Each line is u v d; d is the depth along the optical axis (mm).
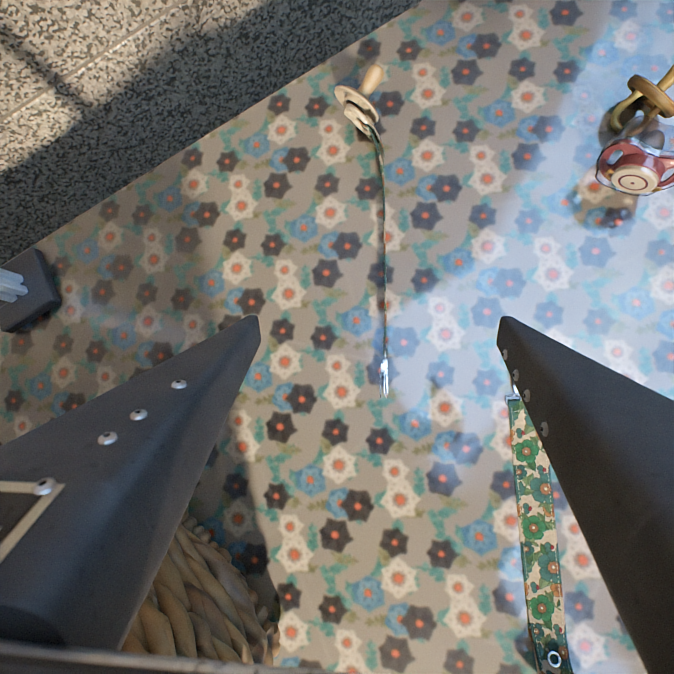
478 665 295
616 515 74
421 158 350
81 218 395
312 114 371
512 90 345
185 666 55
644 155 278
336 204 356
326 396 336
